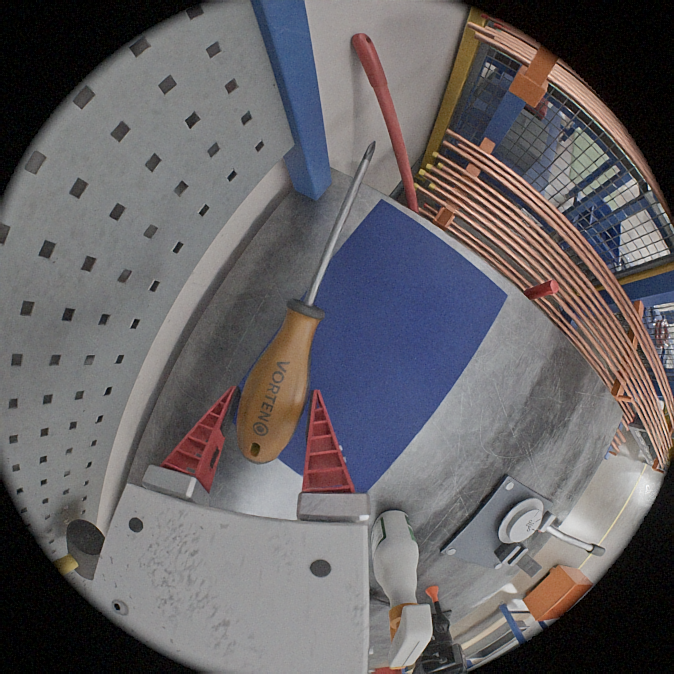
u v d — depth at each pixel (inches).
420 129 29.22
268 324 13.79
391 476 13.03
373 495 13.03
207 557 2.28
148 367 12.96
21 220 2.14
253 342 13.80
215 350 13.93
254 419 5.03
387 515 12.32
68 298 4.50
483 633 32.67
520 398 12.71
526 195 22.24
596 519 38.23
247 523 2.78
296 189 13.75
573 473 12.02
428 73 17.15
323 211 13.89
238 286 14.00
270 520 2.86
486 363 12.97
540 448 12.42
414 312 13.21
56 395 5.08
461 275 13.13
